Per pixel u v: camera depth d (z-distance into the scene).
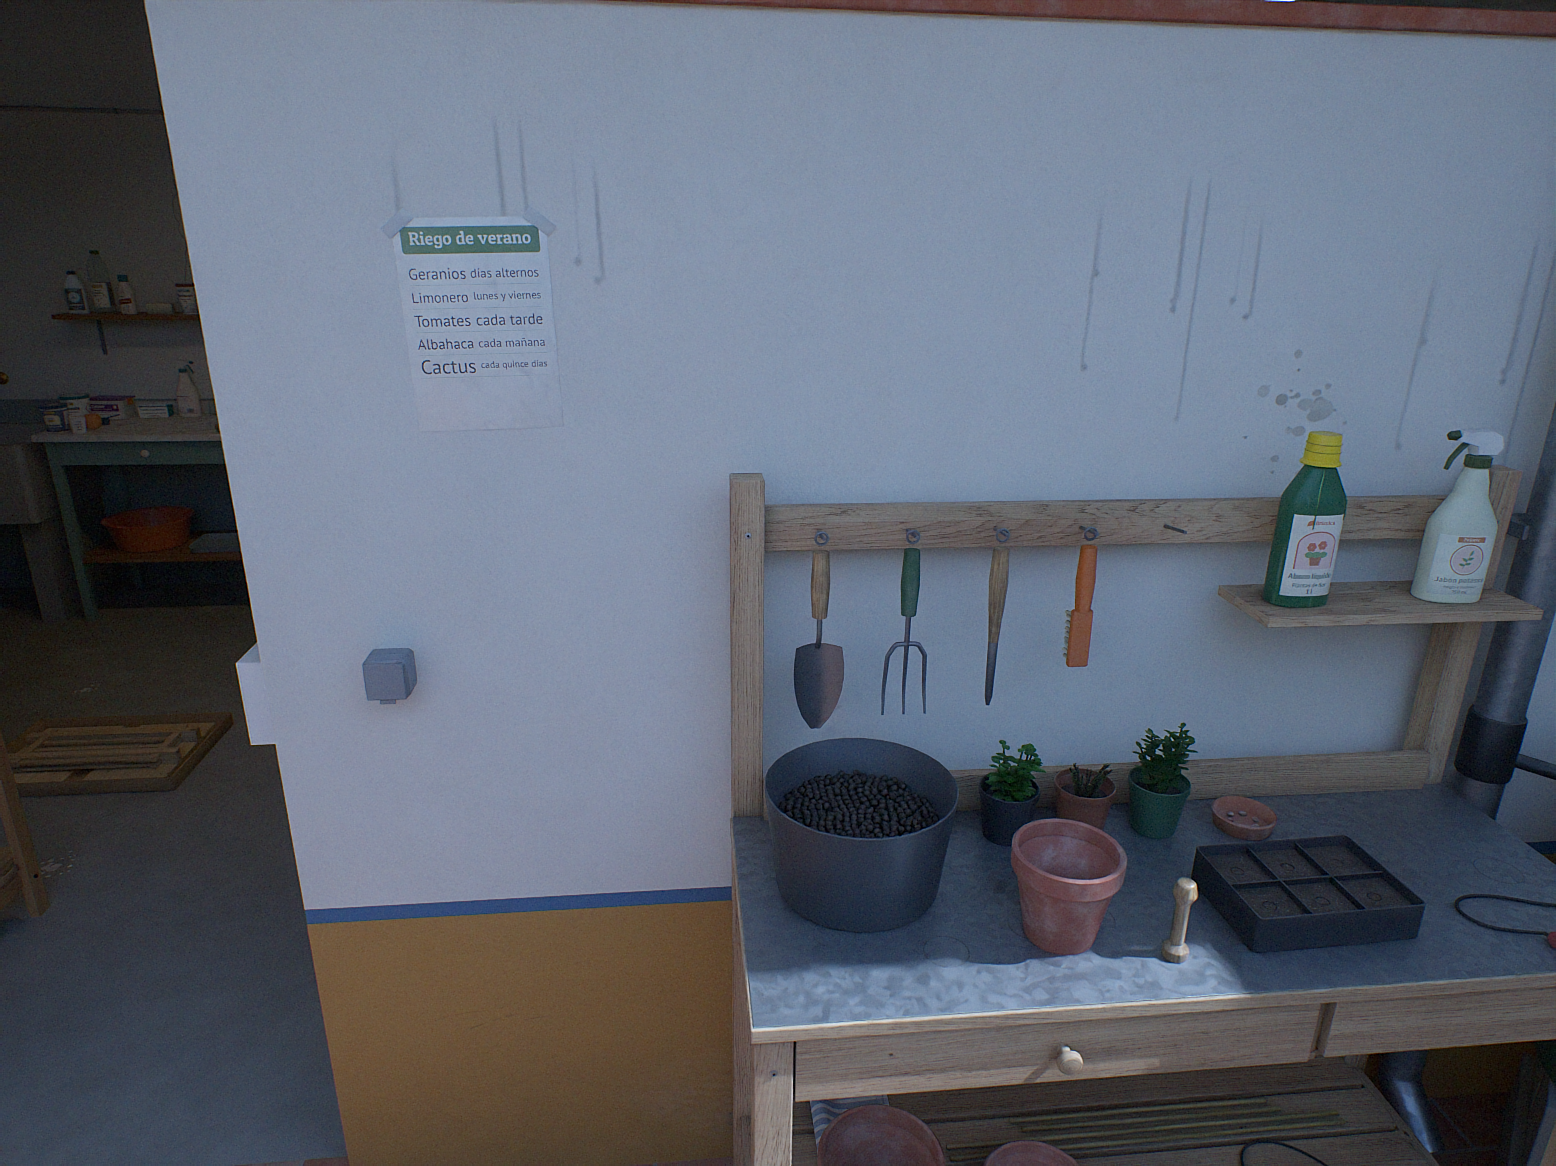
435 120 1.343
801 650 1.560
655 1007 1.872
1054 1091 1.911
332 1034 1.814
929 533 1.556
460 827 1.703
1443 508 1.570
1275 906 1.386
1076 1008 1.259
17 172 4.467
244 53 1.294
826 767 1.562
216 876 2.856
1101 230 1.486
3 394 4.766
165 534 4.675
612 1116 1.949
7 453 4.311
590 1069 1.905
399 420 1.468
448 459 1.495
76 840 3.012
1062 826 1.411
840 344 1.501
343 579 1.538
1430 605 1.585
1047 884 1.293
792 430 1.536
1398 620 1.551
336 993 1.786
